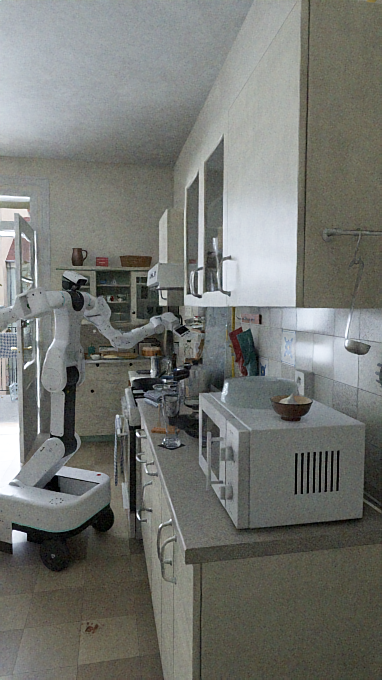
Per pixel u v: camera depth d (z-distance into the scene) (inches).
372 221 40.71
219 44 105.18
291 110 40.39
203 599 40.05
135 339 112.11
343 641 43.10
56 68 116.16
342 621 42.93
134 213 196.48
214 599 40.25
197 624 40.18
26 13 94.23
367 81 39.70
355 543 42.45
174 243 123.98
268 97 46.05
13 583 89.71
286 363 74.42
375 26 39.50
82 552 101.01
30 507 94.17
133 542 105.34
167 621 57.68
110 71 117.55
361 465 43.51
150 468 79.13
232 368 102.35
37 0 90.18
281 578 41.39
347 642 43.19
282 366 76.14
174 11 93.41
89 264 194.30
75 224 192.07
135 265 186.81
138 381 120.97
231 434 43.13
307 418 45.15
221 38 102.81
